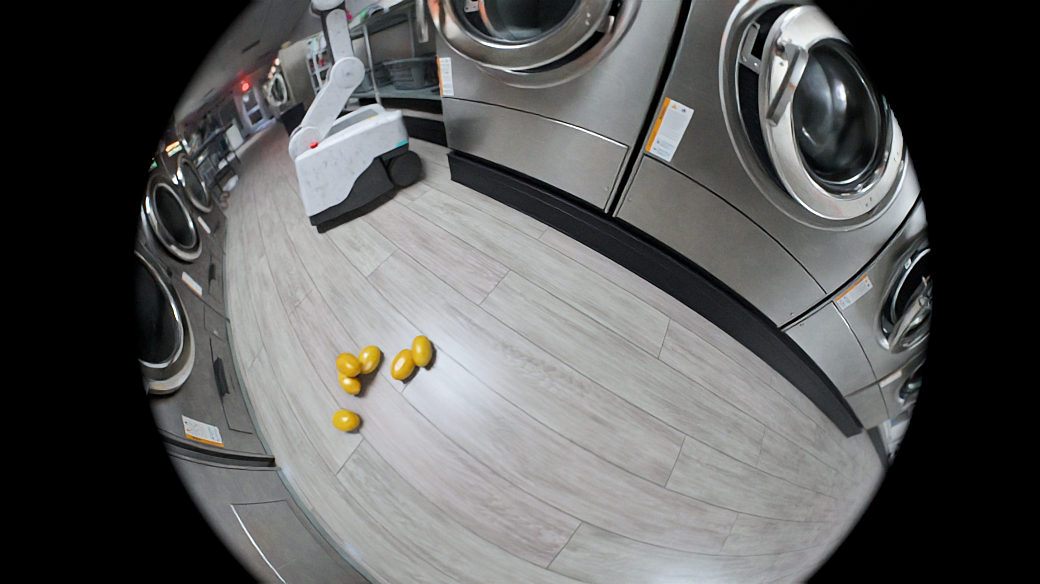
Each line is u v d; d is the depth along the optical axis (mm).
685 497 424
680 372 640
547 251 853
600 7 255
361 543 278
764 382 619
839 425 401
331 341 585
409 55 1348
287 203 944
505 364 622
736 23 135
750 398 586
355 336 608
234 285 602
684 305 781
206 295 368
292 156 544
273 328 557
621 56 348
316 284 683
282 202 951
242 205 960
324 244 788
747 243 477
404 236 839
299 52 990
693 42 234
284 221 857
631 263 814
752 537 267
